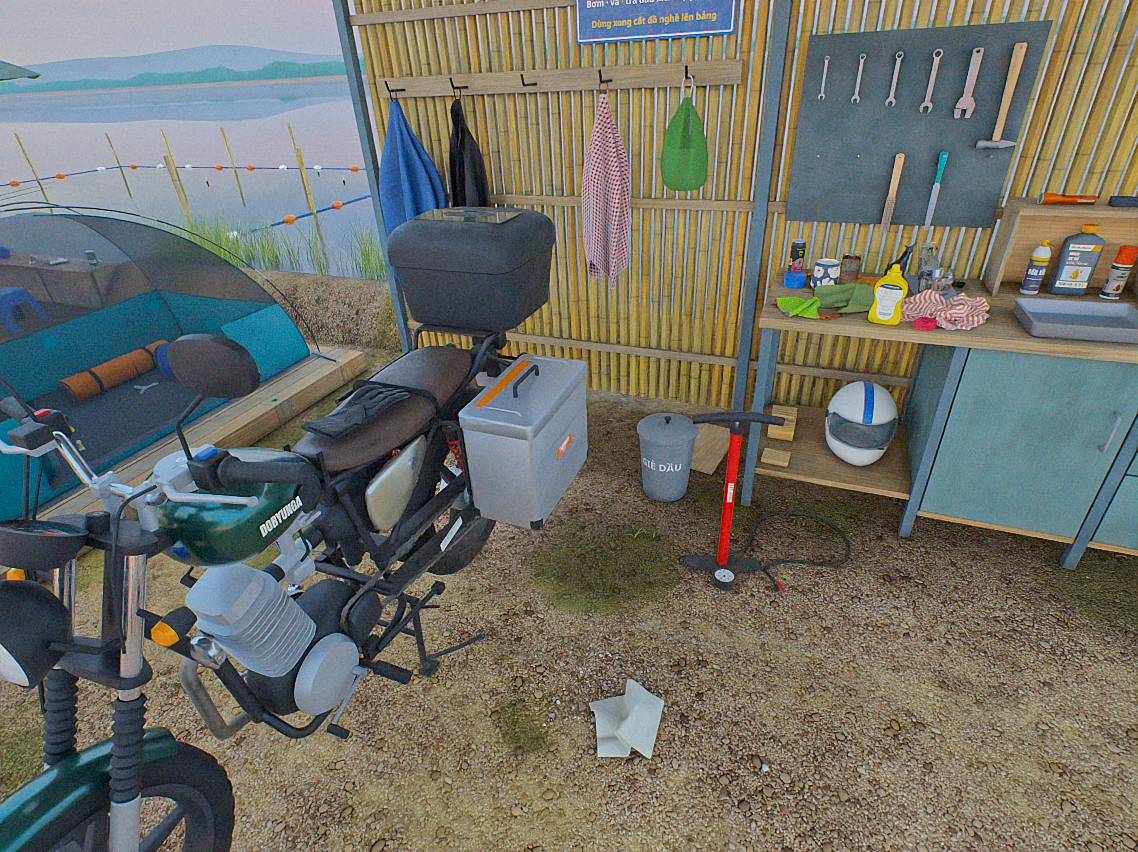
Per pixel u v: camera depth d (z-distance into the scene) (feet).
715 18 7.593
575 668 6.259
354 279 14.842
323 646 4.839
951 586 6.963
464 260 6.017
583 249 9.883
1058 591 6.826
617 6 7.930
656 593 7.086
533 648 6.500
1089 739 5.373
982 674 5.976
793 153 7.861
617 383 10.925
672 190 8.908
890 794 5.058
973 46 6.701
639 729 5.473
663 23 7.829
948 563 7.274
